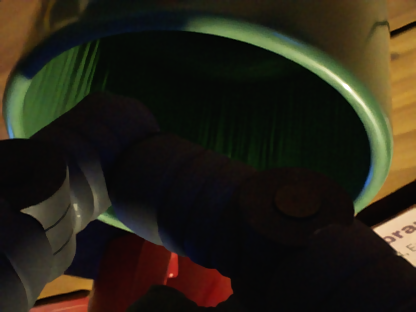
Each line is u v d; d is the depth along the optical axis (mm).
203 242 101
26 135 170
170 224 103
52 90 184
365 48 146
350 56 140
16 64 149
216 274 361
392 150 156
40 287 97
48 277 100
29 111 167
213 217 100
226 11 131
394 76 249
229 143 216
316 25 137
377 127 147
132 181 105
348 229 95
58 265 106
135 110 116
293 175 103
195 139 217
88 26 135
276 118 216
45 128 111
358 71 140
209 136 218
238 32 131
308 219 96
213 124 221
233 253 99
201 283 354
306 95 213
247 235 96
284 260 94
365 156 164
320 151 196
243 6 132
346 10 146
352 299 86
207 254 102
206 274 357
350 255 90
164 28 132
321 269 90
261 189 100
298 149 204
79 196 105
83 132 109
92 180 107
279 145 209
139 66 223
